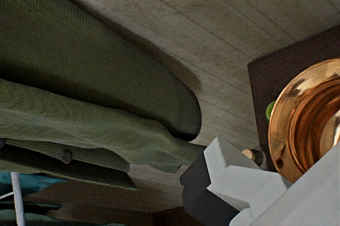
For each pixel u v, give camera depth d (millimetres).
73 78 402
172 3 494
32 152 490
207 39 568
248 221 77
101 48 448
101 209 1498
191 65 629
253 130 898
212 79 674
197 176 106
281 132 452
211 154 106
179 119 524
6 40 357
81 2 482
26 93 342
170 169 557
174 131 522
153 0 487
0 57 350
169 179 1223
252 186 82
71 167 517
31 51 372
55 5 433
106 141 432
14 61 359
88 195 1339
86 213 1445
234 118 830
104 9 496
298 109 456
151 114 485
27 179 772
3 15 386
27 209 836
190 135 547
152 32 545
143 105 474
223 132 898
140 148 469
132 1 486
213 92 718
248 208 79
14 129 391
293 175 429
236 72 658
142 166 1087
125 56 476
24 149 484
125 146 454
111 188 1276
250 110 799
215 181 97
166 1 490
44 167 475
